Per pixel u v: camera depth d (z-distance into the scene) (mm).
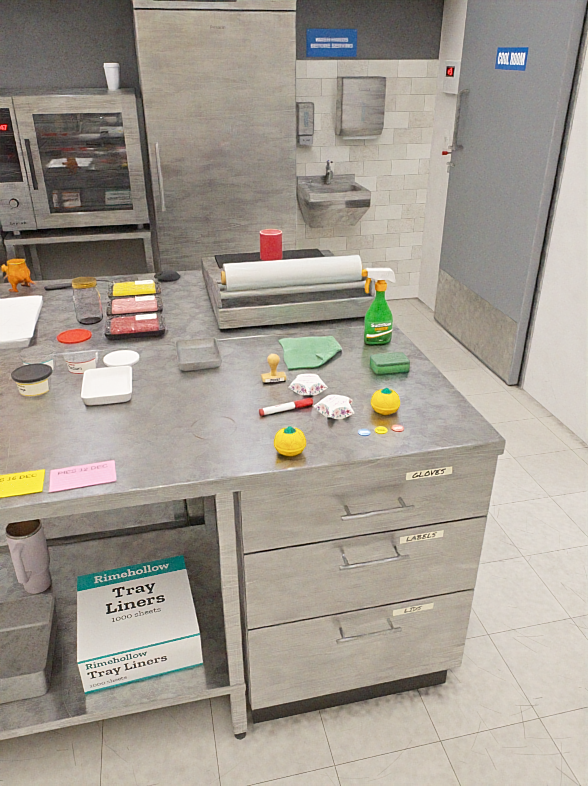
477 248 3737
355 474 1373
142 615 1689
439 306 4322
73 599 1896
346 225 4258
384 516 1472
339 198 4007
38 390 1589
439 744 1742
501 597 2207
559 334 3179
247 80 3232
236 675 1627
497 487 2759
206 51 3132
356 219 4203
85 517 2226
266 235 2280
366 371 1727
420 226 4602
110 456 1367
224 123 3301
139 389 1635
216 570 2001
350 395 1608
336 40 3913
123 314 2047
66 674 1669
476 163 3644
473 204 3727
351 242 4539
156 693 1620
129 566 1848
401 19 3945
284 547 1453
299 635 1592
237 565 1459
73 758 1707
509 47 3205
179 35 3075
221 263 2301
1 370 1731
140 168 3359
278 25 3151
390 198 4455
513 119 3239
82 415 1520
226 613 1519
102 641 1615
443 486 1471
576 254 2986
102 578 1806
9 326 1945
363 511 1451
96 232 3496
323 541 1471
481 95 3513
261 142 3385
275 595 1510
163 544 2105
